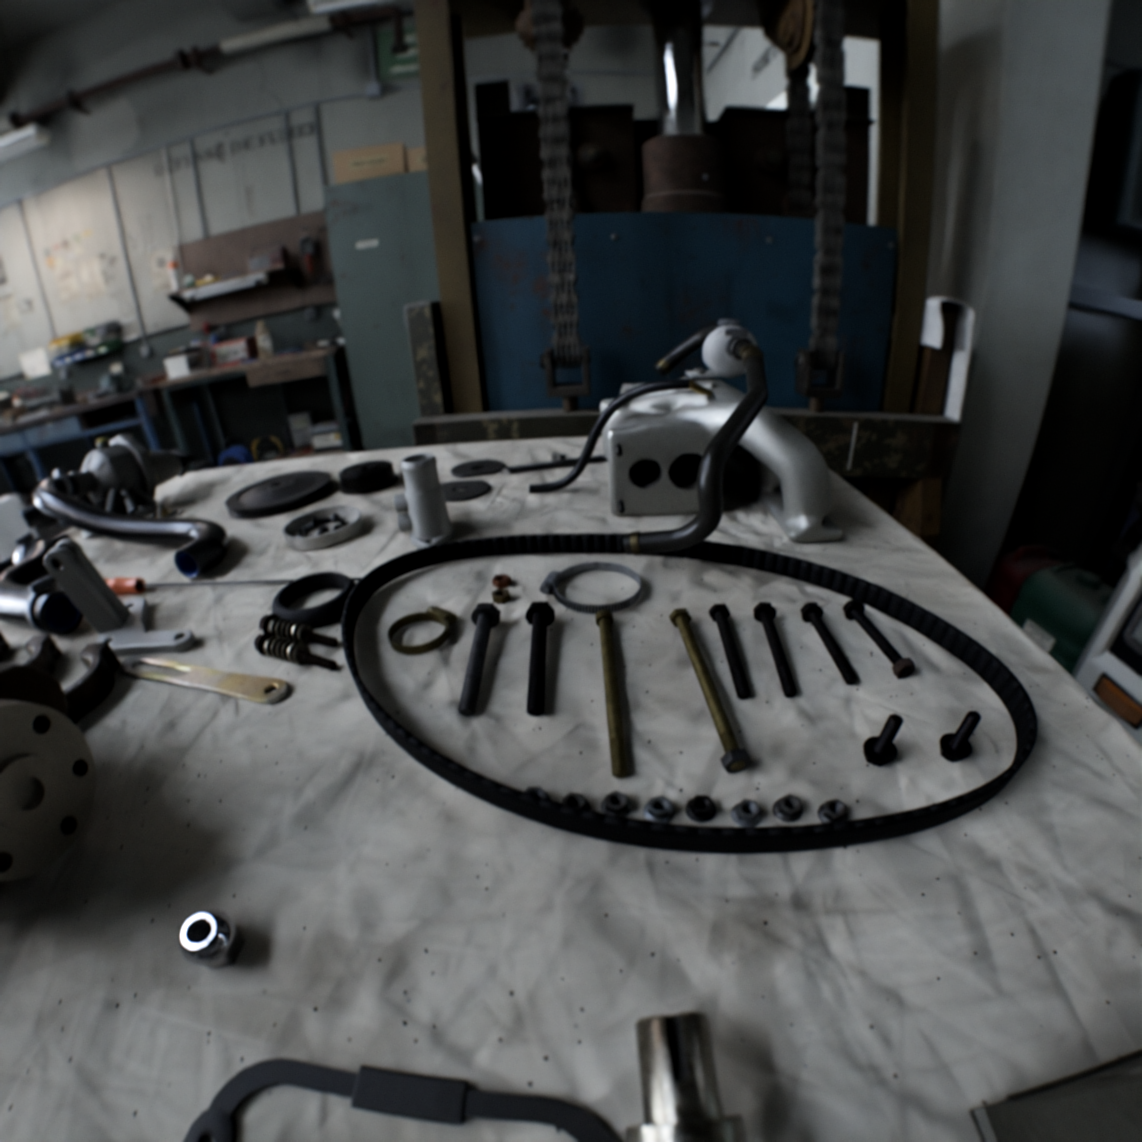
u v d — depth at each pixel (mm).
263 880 183
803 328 993
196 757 245
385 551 472
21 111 1915
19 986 119
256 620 373
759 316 989
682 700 283
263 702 286
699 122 817
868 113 814
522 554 452
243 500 600
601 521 507
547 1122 104
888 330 973
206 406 3236
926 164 757
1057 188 796
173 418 2767
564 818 203
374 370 2815
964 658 280
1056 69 648
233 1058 115
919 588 367
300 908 173
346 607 350
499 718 278
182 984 136
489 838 209
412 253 2476
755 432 431
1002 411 1111
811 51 671
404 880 189
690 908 174
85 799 180
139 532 482
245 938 157
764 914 167
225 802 220
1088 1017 103
